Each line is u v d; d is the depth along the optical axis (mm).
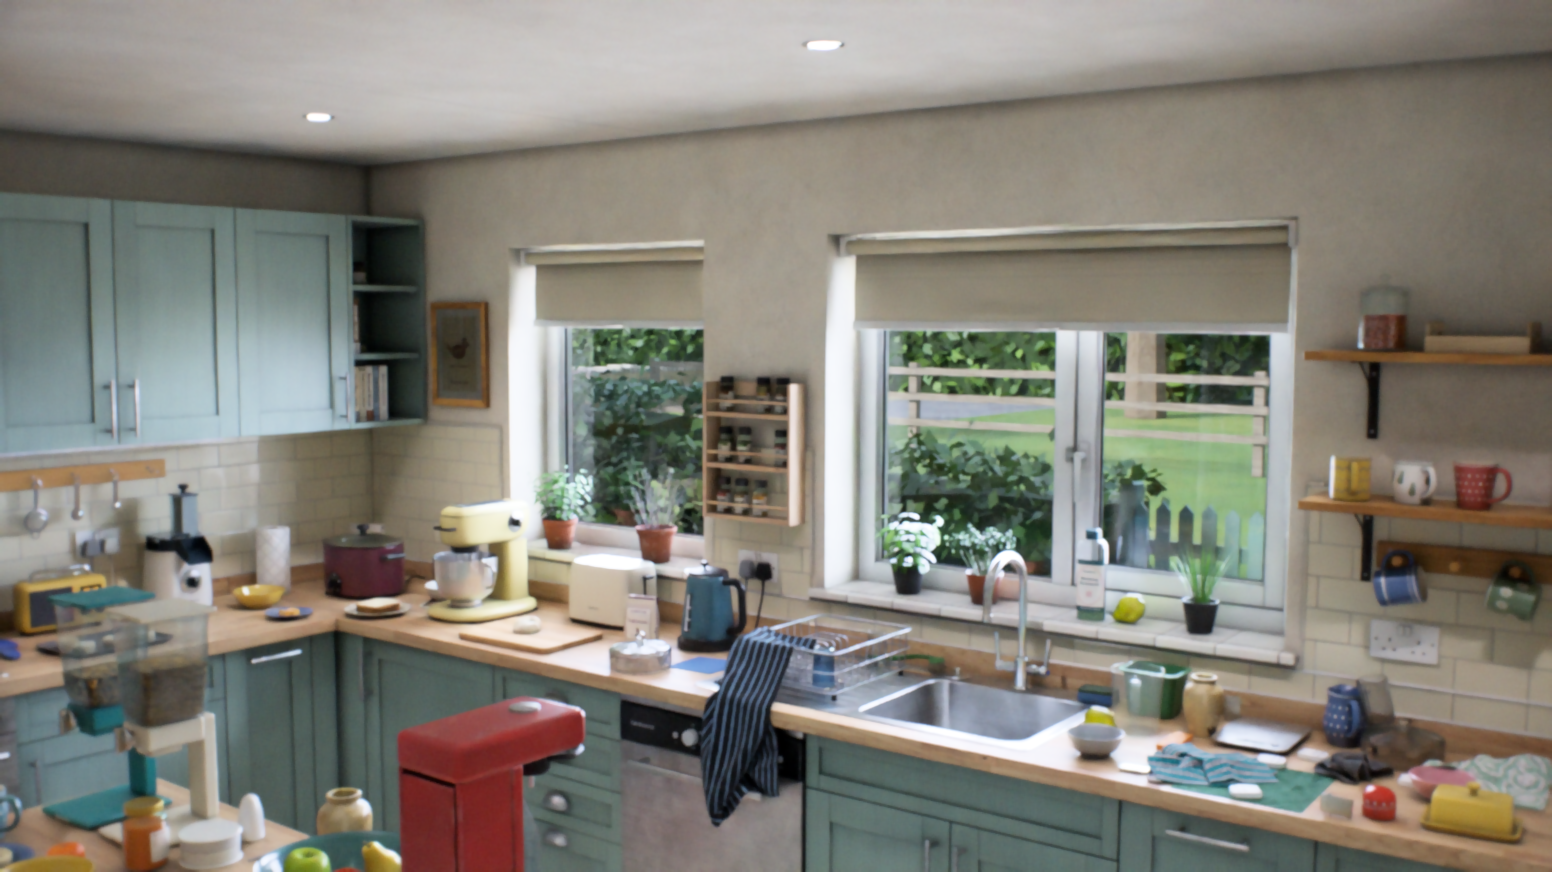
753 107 3719
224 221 4336
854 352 4087
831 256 3969
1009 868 3072
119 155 4378
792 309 4034
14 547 4168
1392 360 2883
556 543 4659
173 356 4232
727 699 3446
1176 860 2840
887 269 3936
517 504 4494
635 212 4368
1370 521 3109
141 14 2551
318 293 4635
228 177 4688
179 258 4230
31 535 4208
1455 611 3018
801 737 3371
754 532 4157
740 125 4066
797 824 3390
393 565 4704
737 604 4213
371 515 5222
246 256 4404
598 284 4593
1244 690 3308
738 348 4160
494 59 3028
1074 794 2959
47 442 3927
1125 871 2900
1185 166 3323
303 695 4352
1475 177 2947
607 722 3777
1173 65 3066
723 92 3474
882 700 3463
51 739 3716
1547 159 2862
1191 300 3420
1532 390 2908
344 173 5058
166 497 4559
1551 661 2909
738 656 3540
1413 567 2987
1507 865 2424
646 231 4346
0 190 4089
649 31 2735
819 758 3357
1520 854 2435
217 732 4117
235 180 4709
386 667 4332
